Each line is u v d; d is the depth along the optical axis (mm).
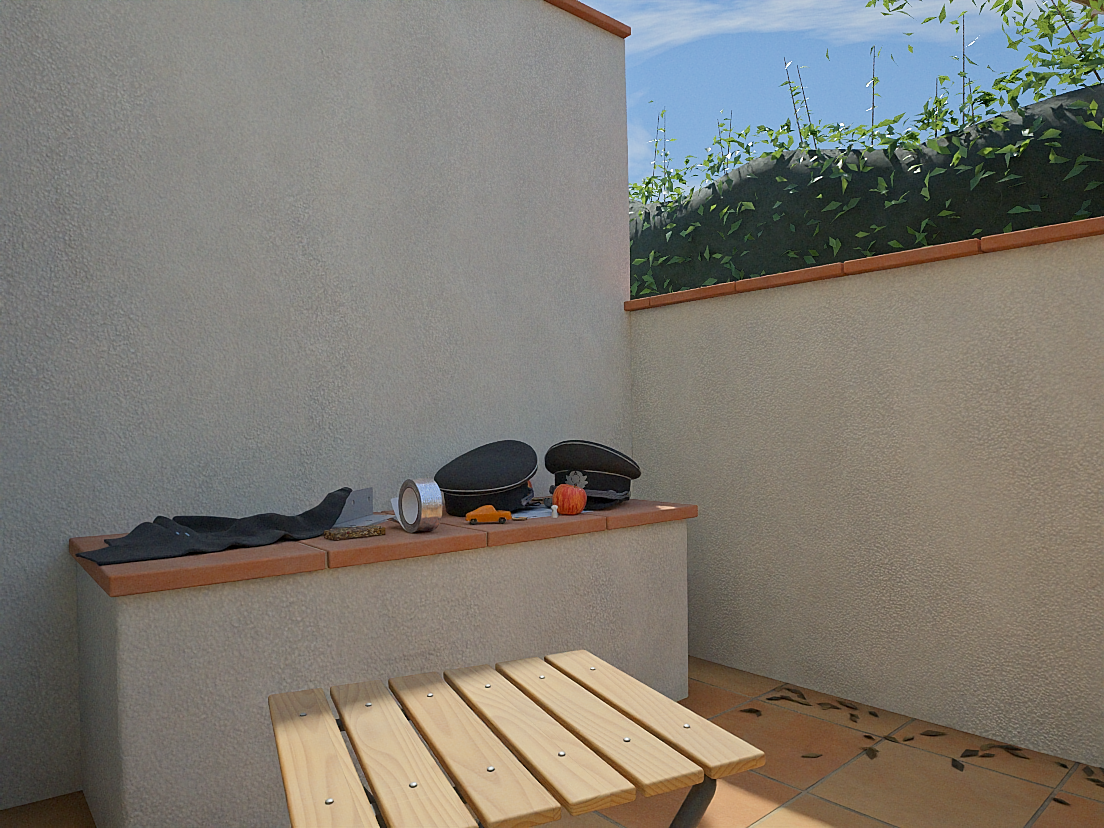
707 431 2033
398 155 1743
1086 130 1996
